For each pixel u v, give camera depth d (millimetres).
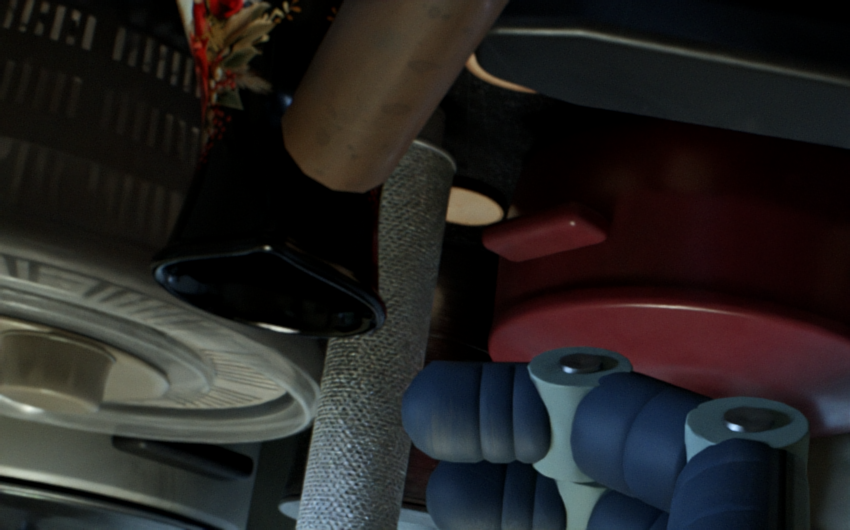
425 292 554
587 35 282
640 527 145
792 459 124
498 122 585
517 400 139
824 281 547
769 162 545
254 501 999
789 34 287
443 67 205
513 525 151
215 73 391
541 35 284
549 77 300
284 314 435
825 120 306
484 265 745
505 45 289
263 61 384
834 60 287
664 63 289
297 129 227
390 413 537
